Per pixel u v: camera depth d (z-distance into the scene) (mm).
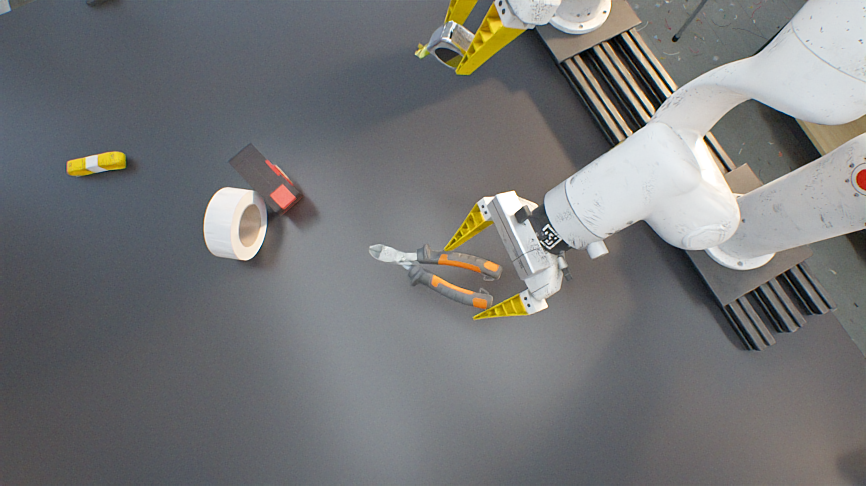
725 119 1572
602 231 417
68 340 677
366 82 782
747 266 653
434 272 700
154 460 636
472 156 747
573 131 757
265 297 691
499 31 368
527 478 628
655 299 688
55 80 785
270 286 695
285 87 780
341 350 671
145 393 658
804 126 1309
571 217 419
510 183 735
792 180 514
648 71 750
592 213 406
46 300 692
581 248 445
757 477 627
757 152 1541
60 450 640
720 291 654
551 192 447
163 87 781
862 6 254
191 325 681
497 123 761
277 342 675
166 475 631
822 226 492
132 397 657
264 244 712
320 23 811
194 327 681
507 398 654
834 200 456
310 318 683
